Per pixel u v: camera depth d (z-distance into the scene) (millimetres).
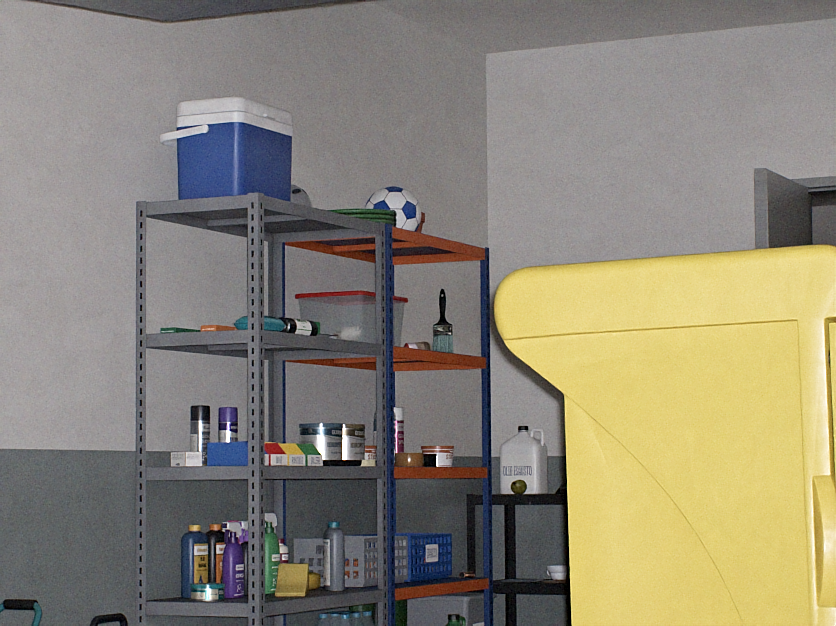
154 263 6904
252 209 6620
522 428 9040
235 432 7063
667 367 3841
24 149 6280
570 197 9256
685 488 3811
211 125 6822
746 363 3776
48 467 6321
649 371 3856
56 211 6416
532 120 9358
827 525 3727
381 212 7652
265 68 7632
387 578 7328
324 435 7583
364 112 8343
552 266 3950
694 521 3799
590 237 9203
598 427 3912
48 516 6311
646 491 3862
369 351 7280
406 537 7813
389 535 7360
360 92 8319
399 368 8382
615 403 3881
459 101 9187
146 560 6785
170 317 6979
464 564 9030
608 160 9191
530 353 3963
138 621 6696
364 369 8251
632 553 3866
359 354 7430
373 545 7559
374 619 7930
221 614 6572
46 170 6377
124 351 6722
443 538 8105
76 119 6533
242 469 6575
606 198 9183
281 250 7595
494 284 9382
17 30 6273
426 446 8109
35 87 6344
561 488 8761
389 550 7356
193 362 7099
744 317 3767
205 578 6909
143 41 6899
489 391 8201
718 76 9004
